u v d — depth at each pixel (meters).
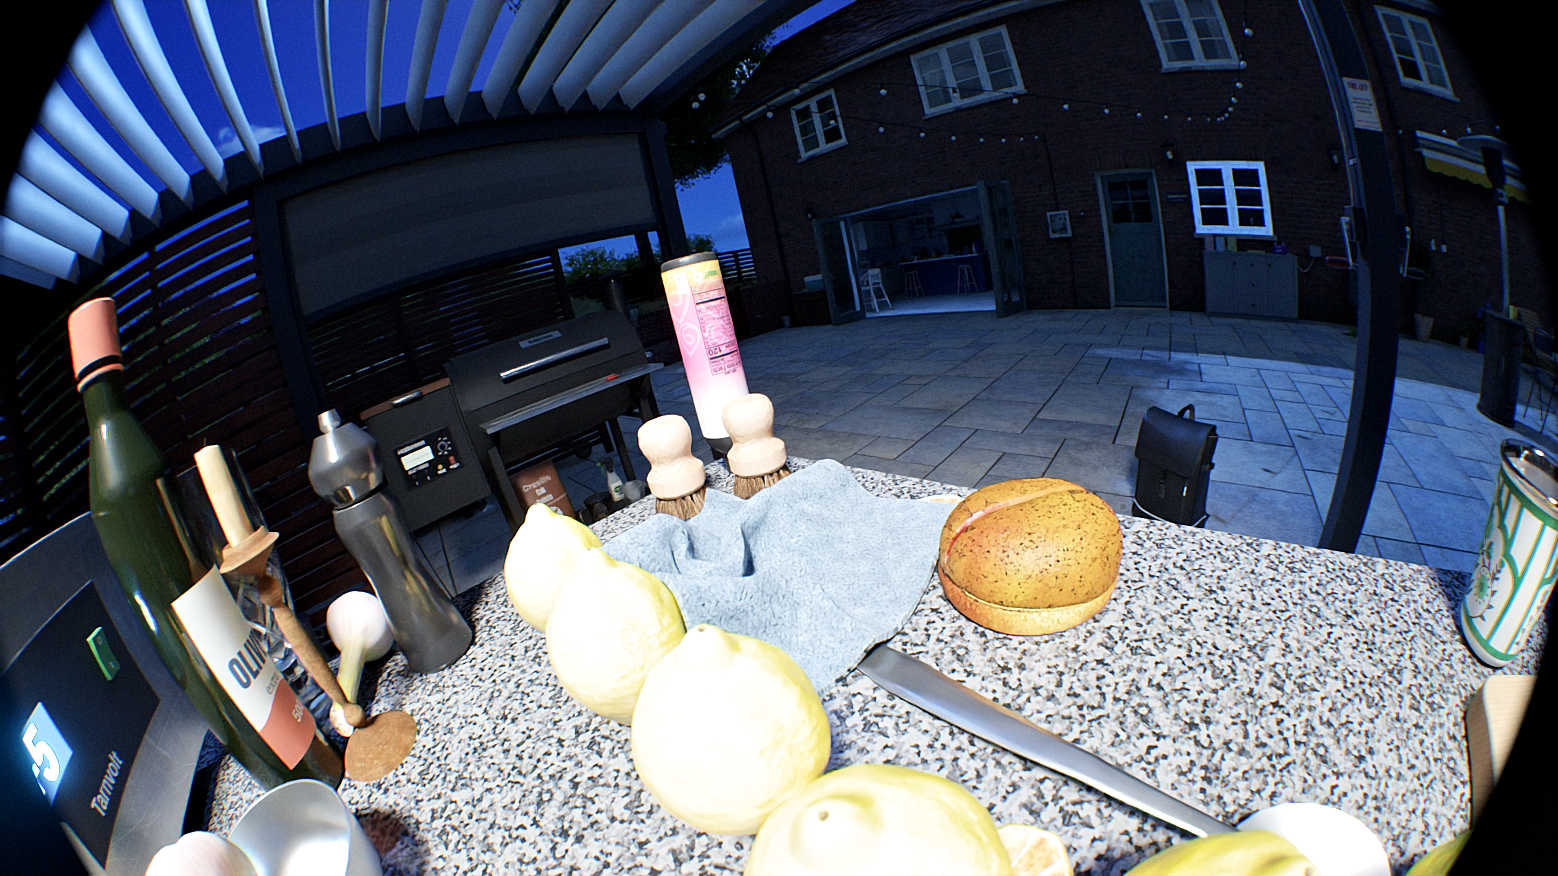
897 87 6.478
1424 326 1.616
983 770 0.139
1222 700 0.116
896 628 0.217
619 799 0.156
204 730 0.129
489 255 1.987
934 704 0.166
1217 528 1.293
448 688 0.229
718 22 1.566
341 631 0.229
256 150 0.926
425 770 0.167
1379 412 0.556
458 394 1.451
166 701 0.101
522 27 1.224
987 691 0.173
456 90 1.442
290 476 1.433
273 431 1.359
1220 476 1.561
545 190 2.125
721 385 0.422
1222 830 0.065
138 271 0.669
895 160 7.190
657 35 1.579
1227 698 0.115
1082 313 5.677
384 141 1.445
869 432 3.115
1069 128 4.947
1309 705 0.086
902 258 13.583
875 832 0.066
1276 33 1.893
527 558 0.229
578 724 0.199
